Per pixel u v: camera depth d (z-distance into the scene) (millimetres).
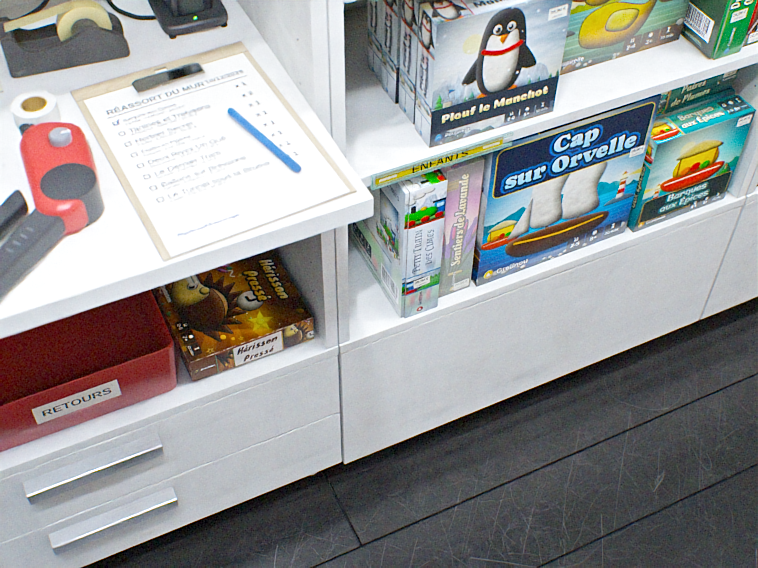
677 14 1522
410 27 1319
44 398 1371
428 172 1419
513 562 1792
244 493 1728
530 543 1817
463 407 1862
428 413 1820
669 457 1942
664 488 1896
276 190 1114
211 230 1071
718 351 2119
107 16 1255
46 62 1248
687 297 1957
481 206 1522
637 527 1840
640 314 1920
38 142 1106
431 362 1706
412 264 1507
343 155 1161
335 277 1442
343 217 1113
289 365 1532
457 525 1840
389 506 1864
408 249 1478
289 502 1868
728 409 2019
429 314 1605
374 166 1359
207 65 1268
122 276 1030
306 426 1670
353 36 1563
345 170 1143
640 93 1483
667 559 1798
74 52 1251
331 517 1848
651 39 1535
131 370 1411
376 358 1624
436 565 1787
